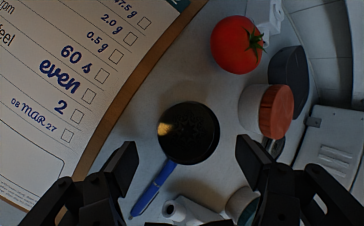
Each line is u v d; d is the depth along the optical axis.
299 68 0.180
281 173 0.051
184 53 0.126
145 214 0.137
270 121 0.125
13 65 0.062
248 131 0.185
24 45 0.064
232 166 0.184
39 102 0.077
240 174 0.197
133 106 0.115
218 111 0.155
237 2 0.144
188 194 0.158
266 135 0.140
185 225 0.111
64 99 0.085
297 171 0.054
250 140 0.083
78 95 0.090
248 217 0.156
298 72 0.179
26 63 0.067
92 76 0.092
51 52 0.075
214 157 0.164
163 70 0.121
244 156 0.082
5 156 0.065
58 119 0.085
